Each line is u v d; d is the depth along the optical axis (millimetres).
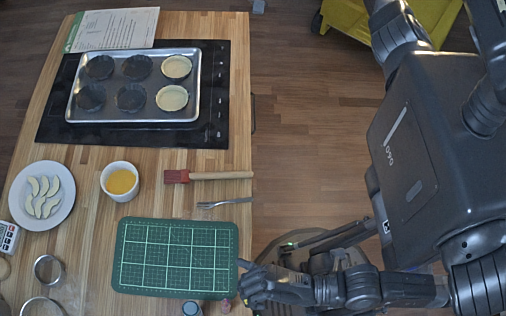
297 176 1963
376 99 2265
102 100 1028
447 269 458
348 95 2271
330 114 2187
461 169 445
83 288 753
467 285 408
